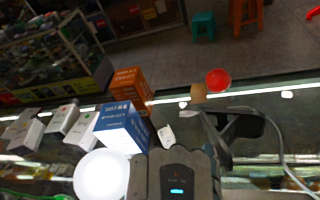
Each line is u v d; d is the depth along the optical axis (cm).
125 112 34.9
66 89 235.5
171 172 14.5
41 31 174.0
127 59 280.5
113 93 43.8
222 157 32.0
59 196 39.7
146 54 271.8
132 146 37.0
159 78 219.5
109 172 26.4
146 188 13.5
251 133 35.5
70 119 53.6
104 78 233.8
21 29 198.1
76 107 56.9
